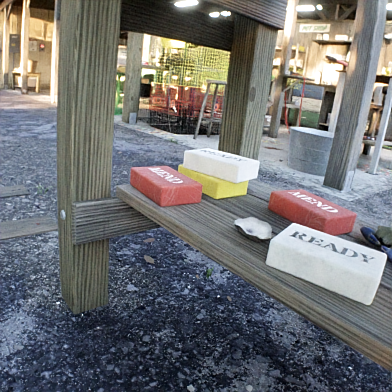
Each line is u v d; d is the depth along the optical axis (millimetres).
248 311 819
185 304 821
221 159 674
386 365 298
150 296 837
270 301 868
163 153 2523
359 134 1932
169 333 716
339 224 547
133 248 1066
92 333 685
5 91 8517
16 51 10189
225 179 667
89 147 629
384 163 3504
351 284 369
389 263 474
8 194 1369
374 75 1835
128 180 1764
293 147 2494
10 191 1405
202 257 1061
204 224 544
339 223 546
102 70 593
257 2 744
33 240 1033
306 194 641
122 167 2005
